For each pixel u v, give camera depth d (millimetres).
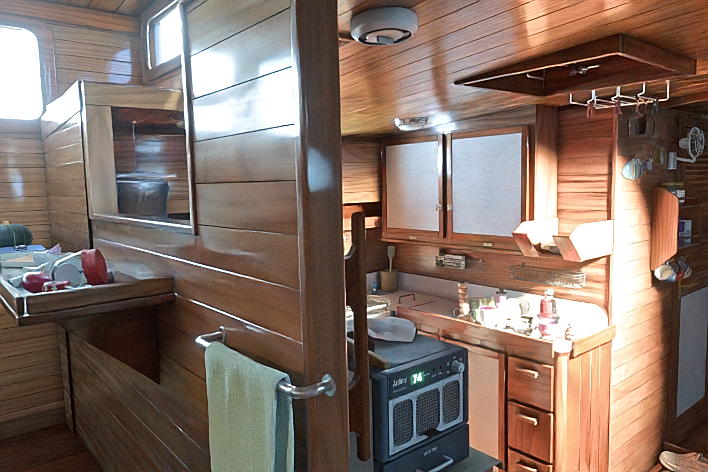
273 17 847
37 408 2411
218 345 970
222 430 961
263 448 851
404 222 3324
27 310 1085
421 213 3205
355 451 1228
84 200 1852
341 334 876
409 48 1530
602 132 2550
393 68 1739
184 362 1274
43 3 2305
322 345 852
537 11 1299
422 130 3164
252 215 954
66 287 1193
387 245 3783
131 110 2098
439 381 1263
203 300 1155
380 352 1304
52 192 2276
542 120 2627
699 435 3402
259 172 921
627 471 2821
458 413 1321
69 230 2079
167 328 1346
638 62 2045
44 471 2047
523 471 2488
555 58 1680
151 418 1510
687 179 3144
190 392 1259
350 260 928
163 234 1312
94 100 1777
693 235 2895
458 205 2981
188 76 1113
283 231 877
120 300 1203
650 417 2978
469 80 1943
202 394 1203
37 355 2398
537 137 2609
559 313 2788
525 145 2619
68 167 2001
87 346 2060
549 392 2348
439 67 1767
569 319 2747
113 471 1905
